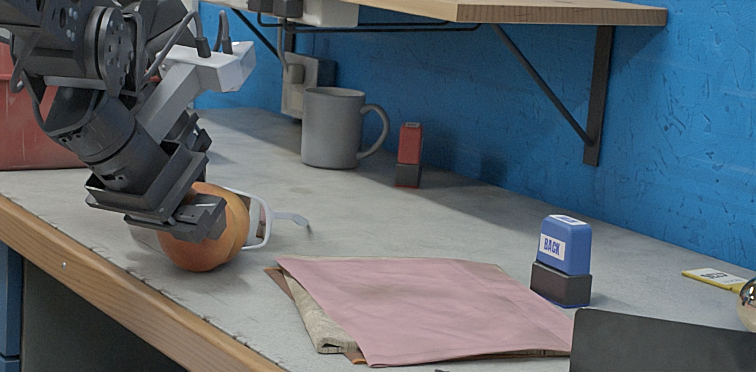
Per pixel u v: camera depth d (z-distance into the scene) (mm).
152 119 1185
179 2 1287
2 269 1517
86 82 1110
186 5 2385
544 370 1053
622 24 1455
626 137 1553
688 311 1244
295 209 1529
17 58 1050
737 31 1414
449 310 1150
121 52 1107
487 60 1748
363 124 1788
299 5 1582
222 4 1751
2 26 962
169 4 1285
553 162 1656
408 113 1894
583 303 1230
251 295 1191
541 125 1670
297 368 1016
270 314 1141
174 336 1125
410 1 1390
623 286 1312
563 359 1083
